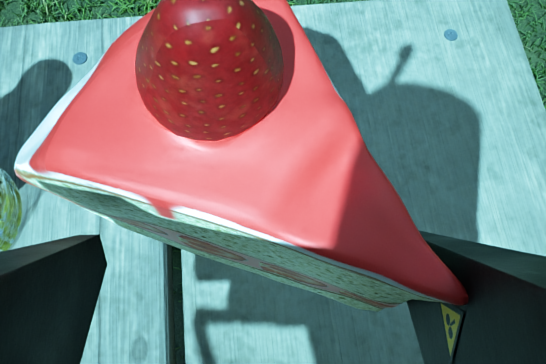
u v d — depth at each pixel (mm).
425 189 260
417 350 231
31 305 92
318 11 300
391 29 297
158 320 231
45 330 98
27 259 95
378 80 284
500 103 280
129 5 1216
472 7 305
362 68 286
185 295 237
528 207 258
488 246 109
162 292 237
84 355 225
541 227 254
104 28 290
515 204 259
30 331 91
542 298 70
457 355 100
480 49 293
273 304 236
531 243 251
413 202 257
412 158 266
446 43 294
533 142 272
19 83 275
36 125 266
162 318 232
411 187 260
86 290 122
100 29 290
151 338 228
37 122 266
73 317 113
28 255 100
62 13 1190
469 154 268
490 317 86
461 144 270
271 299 237
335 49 290
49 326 100
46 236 244
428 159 266
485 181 263
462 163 266
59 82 276
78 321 116
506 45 295
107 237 245
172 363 238
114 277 238
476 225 254
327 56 289
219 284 239
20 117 267
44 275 98
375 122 274
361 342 231
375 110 276
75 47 285
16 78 276
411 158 266
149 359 225
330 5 302
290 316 234
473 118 276
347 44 292
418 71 287
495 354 84
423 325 120
